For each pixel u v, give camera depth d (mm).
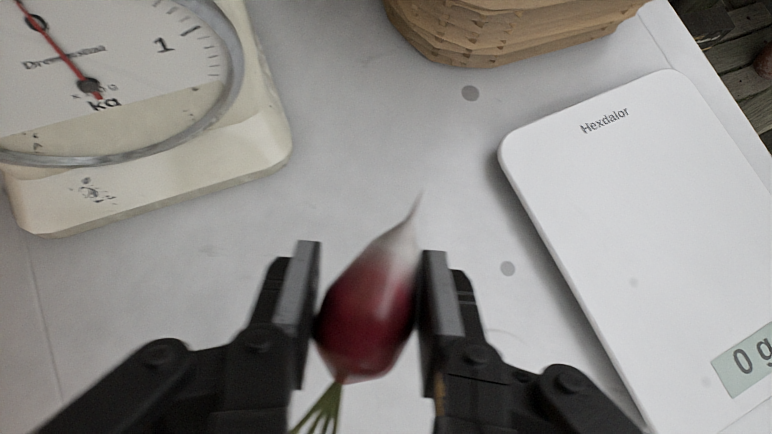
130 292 270
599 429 84
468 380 91
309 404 262
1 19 159
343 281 126
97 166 257
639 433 84
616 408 88
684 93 331
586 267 284
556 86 343
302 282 115
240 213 290
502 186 314
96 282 269
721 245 298
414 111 324
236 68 222
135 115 235
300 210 295
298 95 318
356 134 314
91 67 195
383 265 124
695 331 279
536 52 343
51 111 211
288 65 325
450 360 95
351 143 312
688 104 328
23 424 244
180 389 88
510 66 344
